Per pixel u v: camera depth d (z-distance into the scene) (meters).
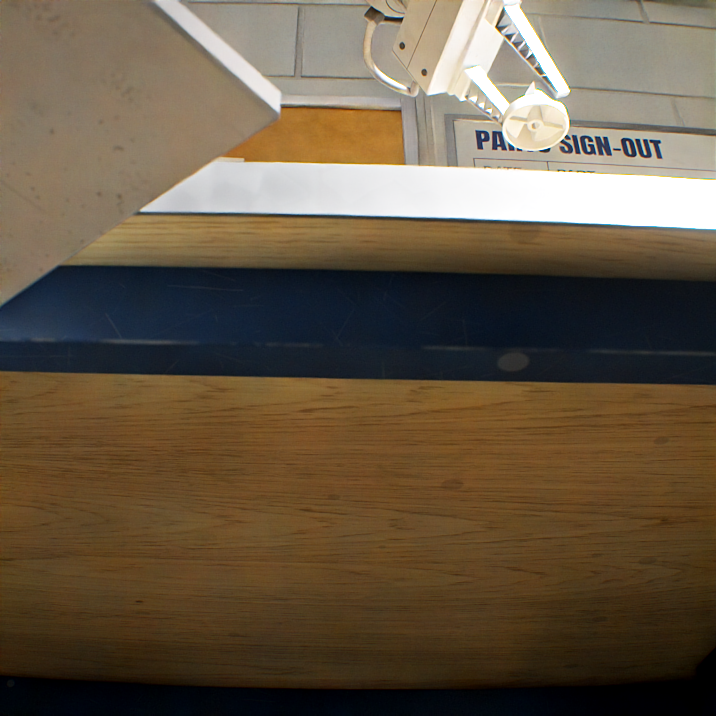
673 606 0.818
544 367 0.466
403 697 0.964
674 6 1.782
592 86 1.623
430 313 0.465
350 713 0.952
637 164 1.504
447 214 0.451
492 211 0.454
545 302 0.473
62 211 0.320
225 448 0.607
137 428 0.589
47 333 0.449
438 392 0.562
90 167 0.305
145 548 0.716
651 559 0.742
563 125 0.761
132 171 0.307
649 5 1.777
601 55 1.675
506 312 0.468
